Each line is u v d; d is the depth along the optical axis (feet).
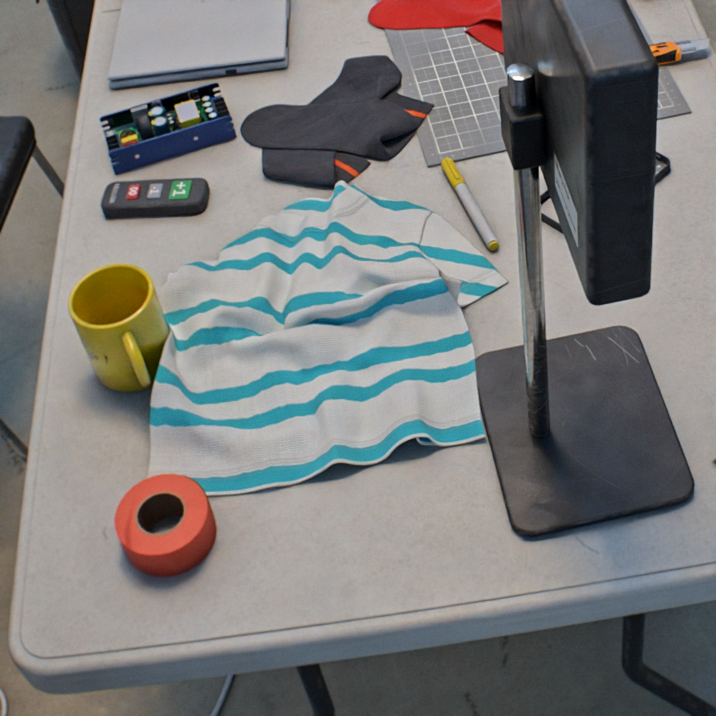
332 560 3.447
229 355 3.962
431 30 5.143
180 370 3.908
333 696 5.683
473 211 4.337
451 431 3.732
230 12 5.207
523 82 2.794
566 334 3.987
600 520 3.473
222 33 5.104
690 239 4.254
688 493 3.512
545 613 3.352
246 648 3.277
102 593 3.393
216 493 3.609
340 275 4.075
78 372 3.962
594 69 2.326
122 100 4.939
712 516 3.490
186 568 3.426
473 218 4.324
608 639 5.830
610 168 2.468
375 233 4.283
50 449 3.750
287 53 5.048
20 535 3.545
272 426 3.765
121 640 3.289
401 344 3.968
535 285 3.232
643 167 2.485
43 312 7.469
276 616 3.330
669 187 4.438
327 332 3.948
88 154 4.717
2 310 7.495
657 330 3.980
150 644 3.279
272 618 3.326
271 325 3.993
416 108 4.780
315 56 5.074
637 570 3.382
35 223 8.026
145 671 3.279
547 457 3.621
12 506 6.486
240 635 3.296
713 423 3.716
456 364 3.900
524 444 3.657
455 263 4.214
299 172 4.523
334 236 4.212
